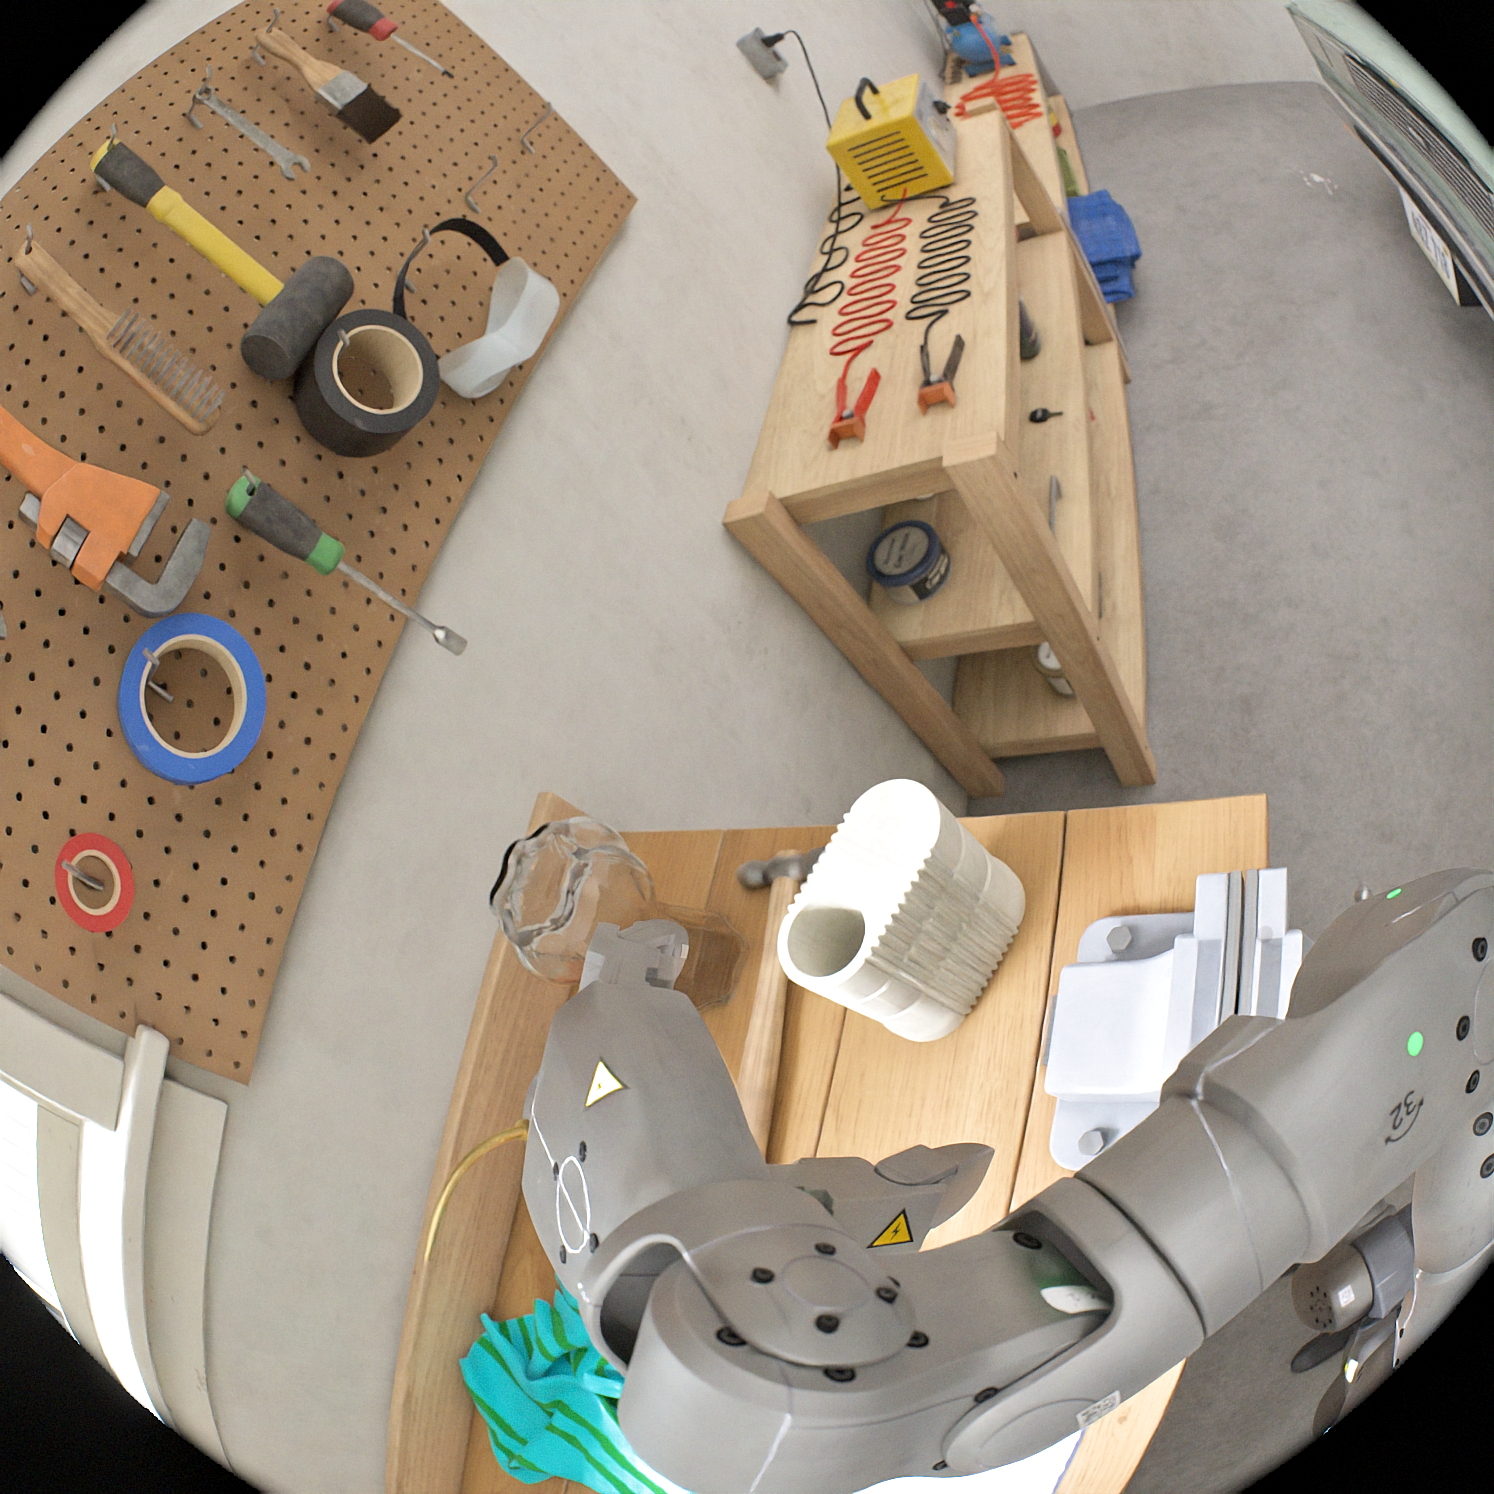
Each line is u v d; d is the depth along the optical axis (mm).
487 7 804
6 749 396
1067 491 1261
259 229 567
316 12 564
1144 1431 321
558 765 850
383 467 683
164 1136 450
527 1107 575
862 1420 99
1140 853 558
